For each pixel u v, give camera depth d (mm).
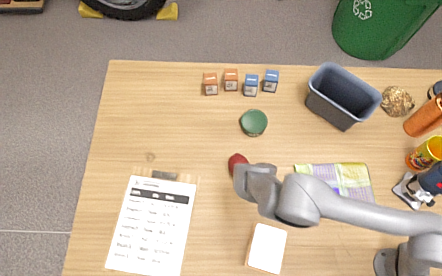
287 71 1130
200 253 871
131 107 1063
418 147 930
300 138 1019
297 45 2262
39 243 1684
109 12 2250
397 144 1013
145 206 919
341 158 992
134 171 964
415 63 2203
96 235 888
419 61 2210
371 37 2000
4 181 1825
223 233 893
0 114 2008
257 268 822
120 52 2223
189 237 888
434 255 455
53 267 1635
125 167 973
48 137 1944
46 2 2418
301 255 871
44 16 2358
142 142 1009
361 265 861
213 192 943
